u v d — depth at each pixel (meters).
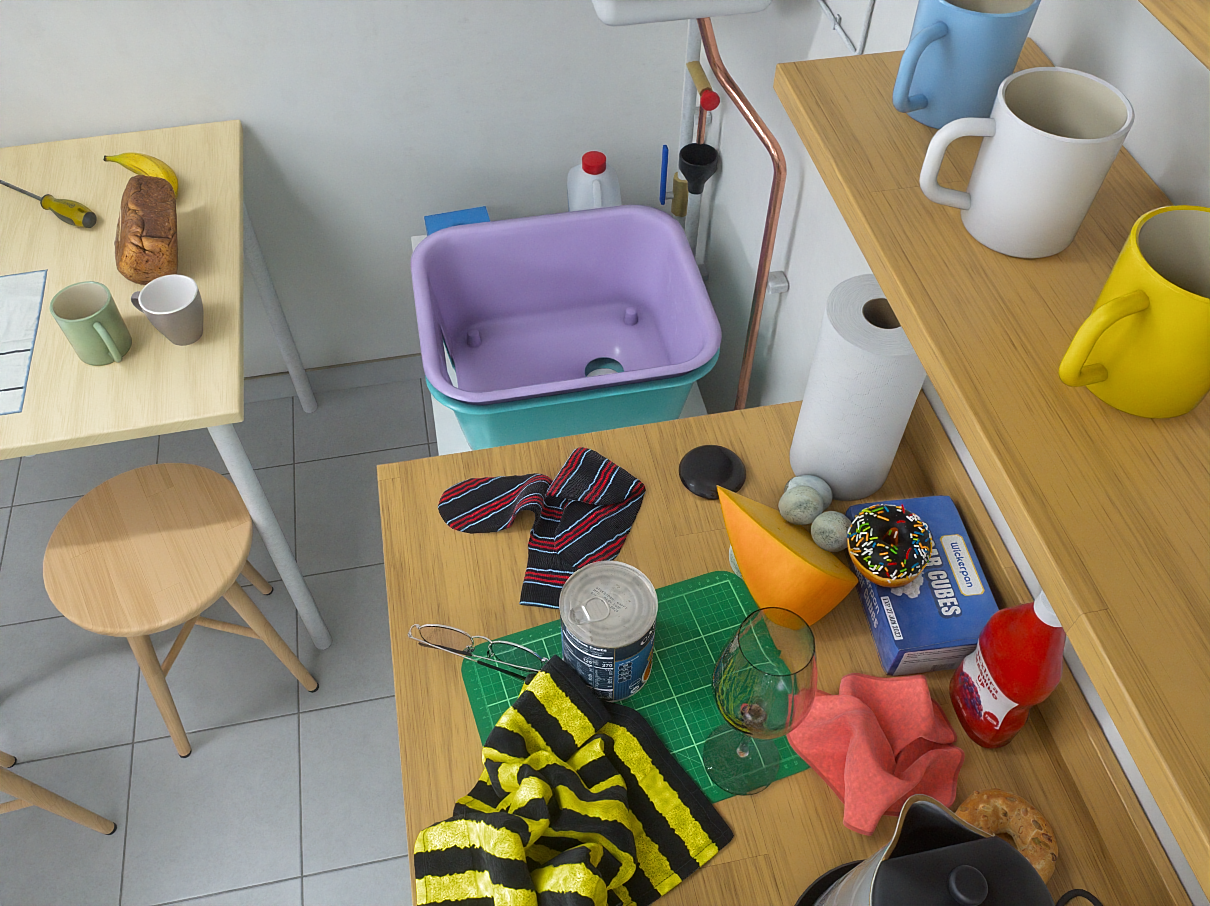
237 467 1.516
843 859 0.868
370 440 2.294
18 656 1.957
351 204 1.997
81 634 1.988
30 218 1.624
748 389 1.817
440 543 1.062
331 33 1.719
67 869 1.715
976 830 0.676
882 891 0.645
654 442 1.148
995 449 0.560
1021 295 0.636
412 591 1.027
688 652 0.985
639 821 0.880
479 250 1.700
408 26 1.737
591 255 1.751
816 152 0.743
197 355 1.442
